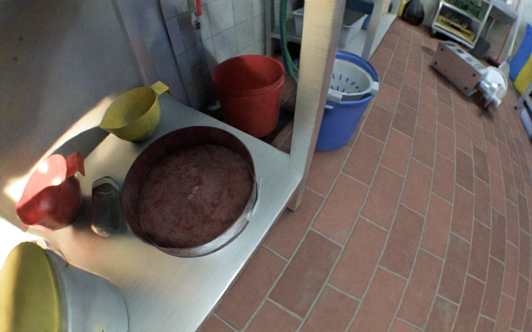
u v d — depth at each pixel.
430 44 1.630
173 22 0.606
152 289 0.345
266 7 0.924
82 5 0.324
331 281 0.562
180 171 0.491
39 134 0.385
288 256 0.607
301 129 0.374
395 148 0.833
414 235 0.624
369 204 0.695
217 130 0.483
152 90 0.534
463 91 1.121
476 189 0.711
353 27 0.813
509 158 0.815
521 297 0.408
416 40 1.632
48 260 0.182
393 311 0.497
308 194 0.720
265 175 0.487
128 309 0.317
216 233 0.410
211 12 0.714
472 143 0.866
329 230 0.649
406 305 0.501
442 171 0.767
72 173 0.358
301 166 0.459
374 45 0.988
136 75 0.609
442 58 1.160
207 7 0.683
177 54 0.702
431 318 0.465
